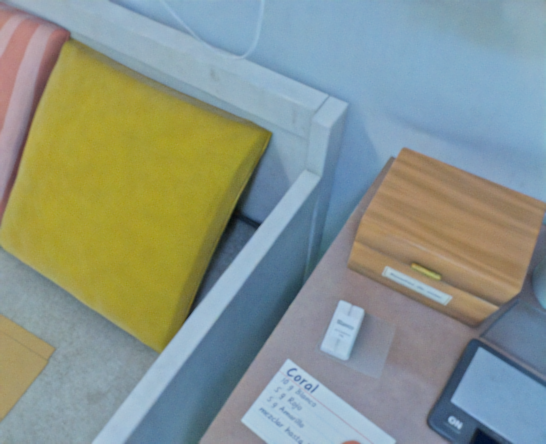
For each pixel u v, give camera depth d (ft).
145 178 2.226
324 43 1.803
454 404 1.423
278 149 2.285
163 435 1.975
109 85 2.360
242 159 2.189
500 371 1.465
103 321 2.609
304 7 1.729
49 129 2.416
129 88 2.337
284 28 1.858
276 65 2.041
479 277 1.341
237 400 1.474
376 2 1.552
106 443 1.531
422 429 1.424
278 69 2.053
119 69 2.431
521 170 1.733
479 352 1.497
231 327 2.079
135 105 2.285
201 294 2.700
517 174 1.756
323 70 1.910
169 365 1.664
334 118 1.851
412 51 1.614
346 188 2.437
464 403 1.415
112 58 2.518
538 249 1.751
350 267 1.699
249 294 2.004
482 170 1.837
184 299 2.379
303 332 1.589
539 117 1.534
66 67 2.468
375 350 1.552
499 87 1.534
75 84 2.396
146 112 2.263
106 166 2.280
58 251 2.460
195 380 1.989
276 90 1.939
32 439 2.292
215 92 2.165
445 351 1.551
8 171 2.725
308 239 2.610
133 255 2.281
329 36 1.764
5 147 2.667
